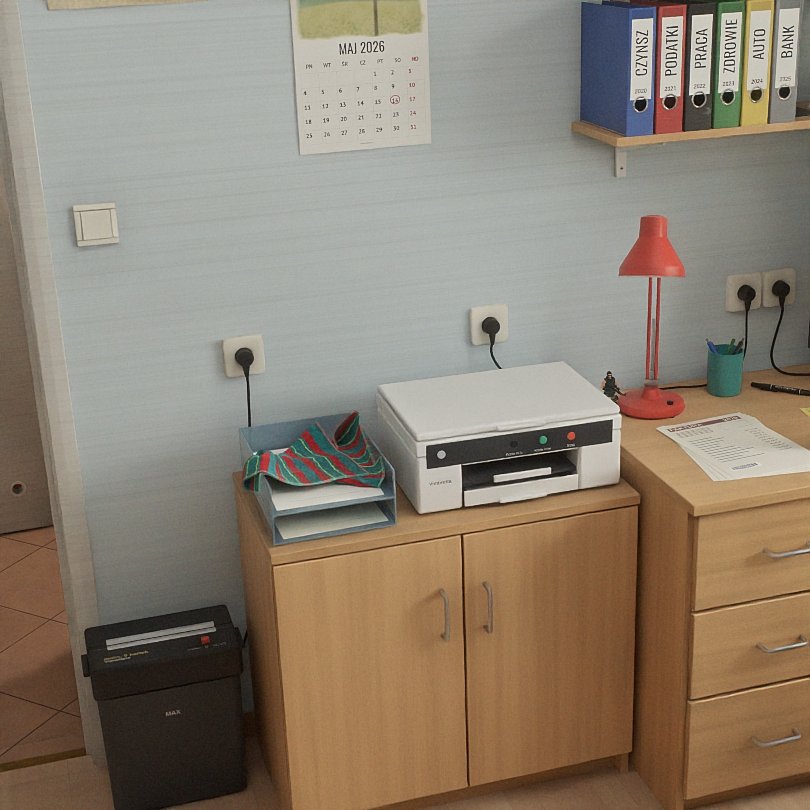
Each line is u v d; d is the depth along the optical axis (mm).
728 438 2827
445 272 2940
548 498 2733
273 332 2873
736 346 3079
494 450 2662
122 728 2829
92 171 2656
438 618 2698
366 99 2761
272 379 2908
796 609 2707
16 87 2552
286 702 2661
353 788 2776
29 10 2527
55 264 2695
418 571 2649
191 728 2877
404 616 2674
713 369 3050
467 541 2658
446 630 2675
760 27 2699
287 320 2873
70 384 2785
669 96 2692
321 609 2615
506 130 2873
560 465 2736
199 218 2747
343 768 2752
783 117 2780
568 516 2712
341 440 2855
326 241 2840
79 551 2897
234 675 2857
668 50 2659
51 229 2670
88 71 2592
